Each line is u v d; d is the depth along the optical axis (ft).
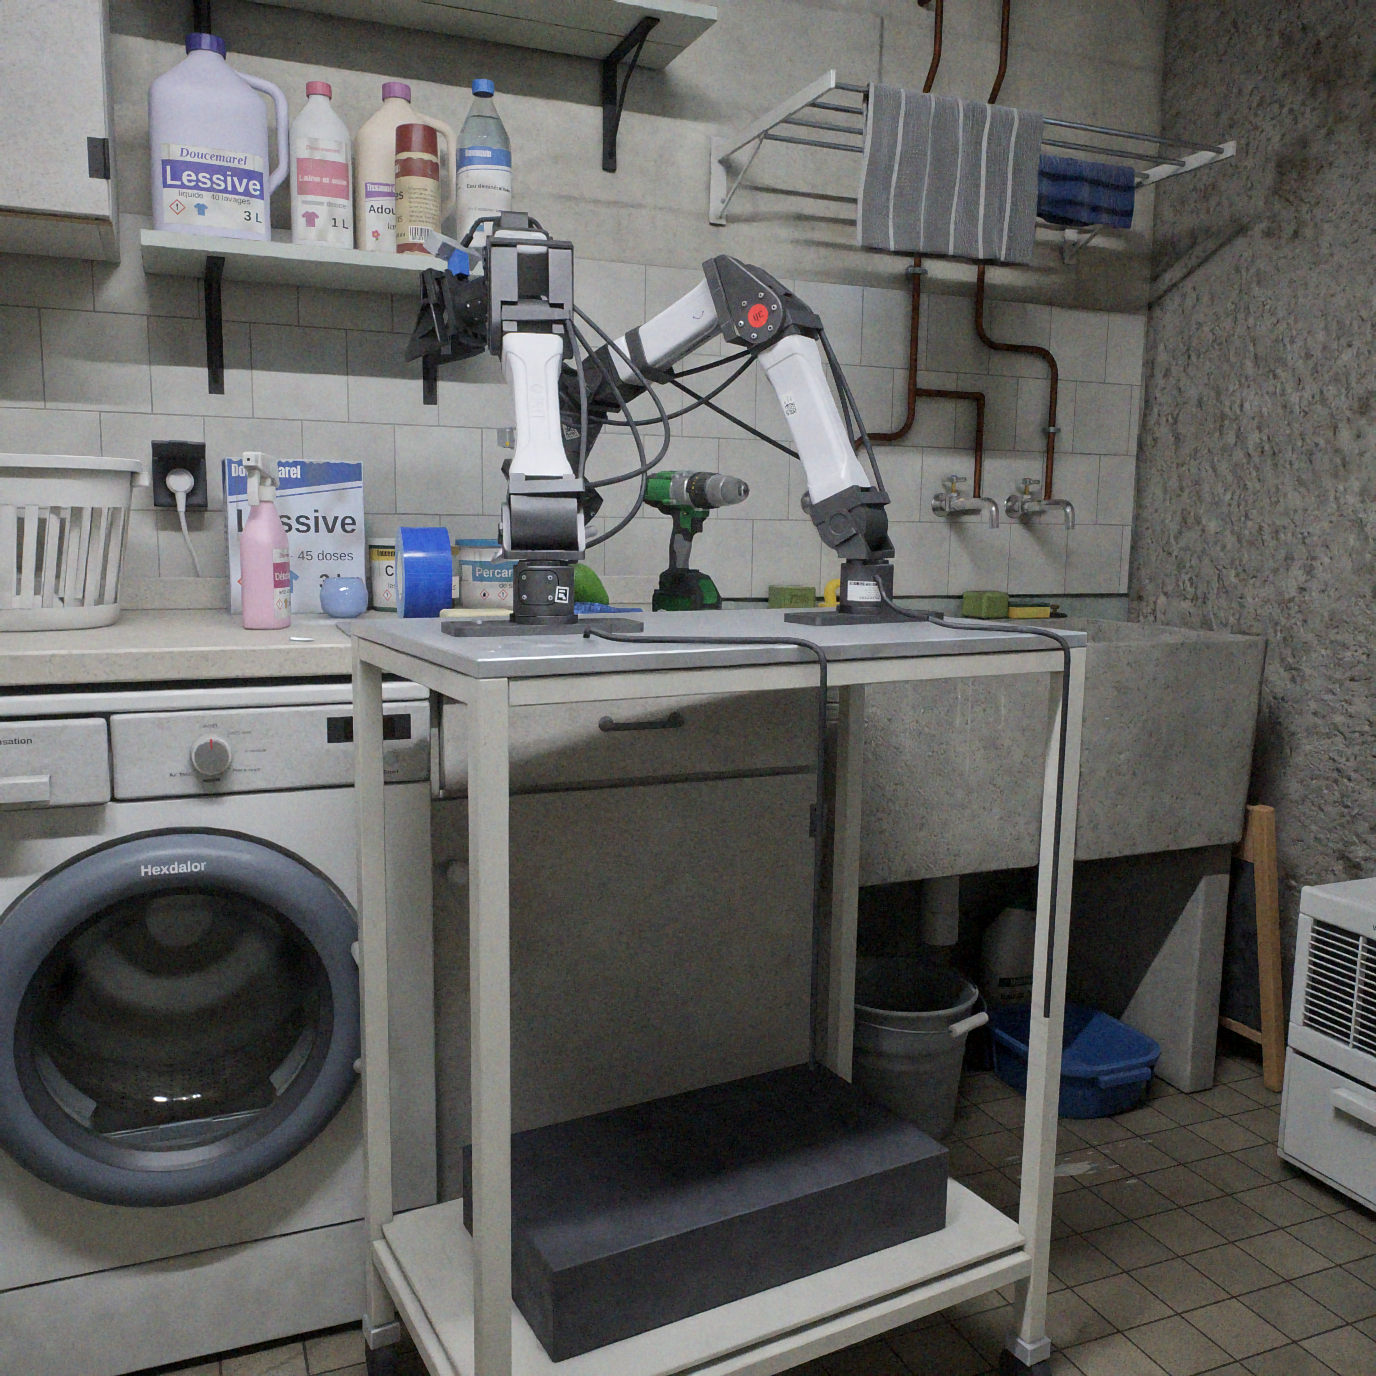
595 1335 4.051
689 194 7.274
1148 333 8.674
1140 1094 7.509
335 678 5.011
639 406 7.298
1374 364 7.073
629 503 7.356
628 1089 5.660
